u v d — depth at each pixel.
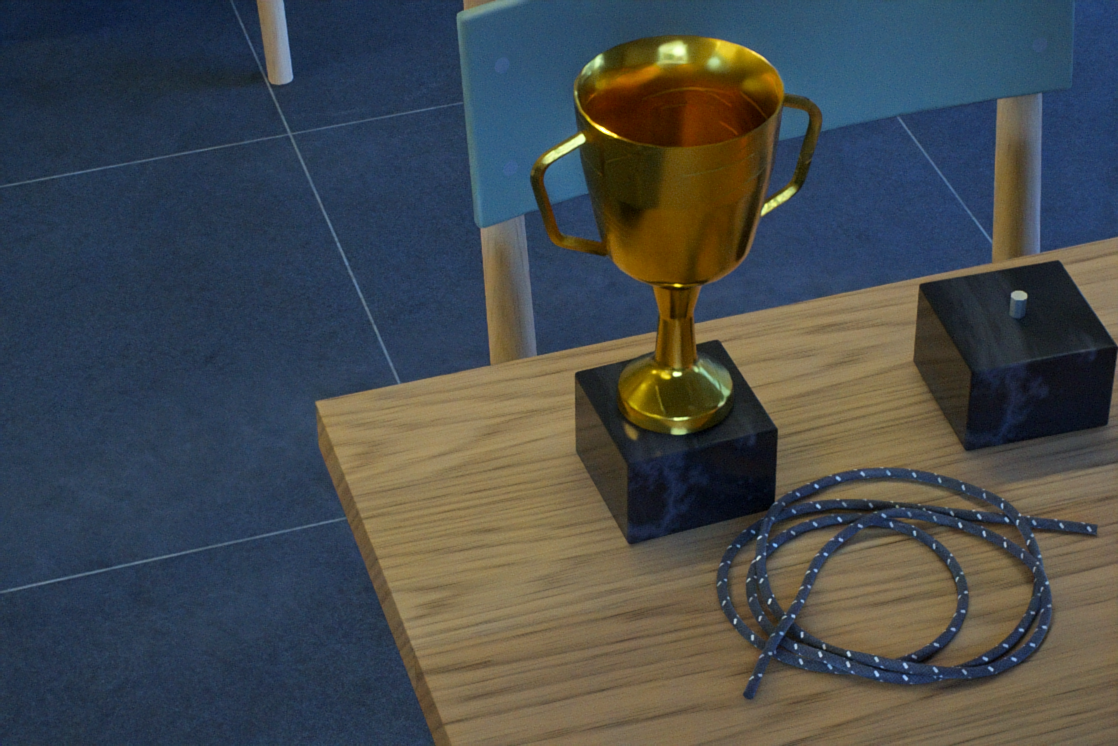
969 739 1.239
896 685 1.266
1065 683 1.265
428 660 1.283
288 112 3.015
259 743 2.289
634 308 2.735
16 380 2.663
